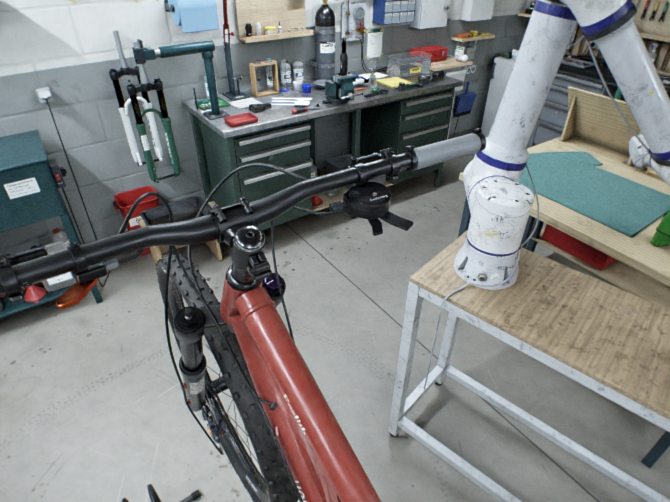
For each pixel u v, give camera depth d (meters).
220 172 2.790
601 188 1.885
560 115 3.803
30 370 2.100
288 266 2.807
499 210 1.170
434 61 3.588
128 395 1.997
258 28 2.699
